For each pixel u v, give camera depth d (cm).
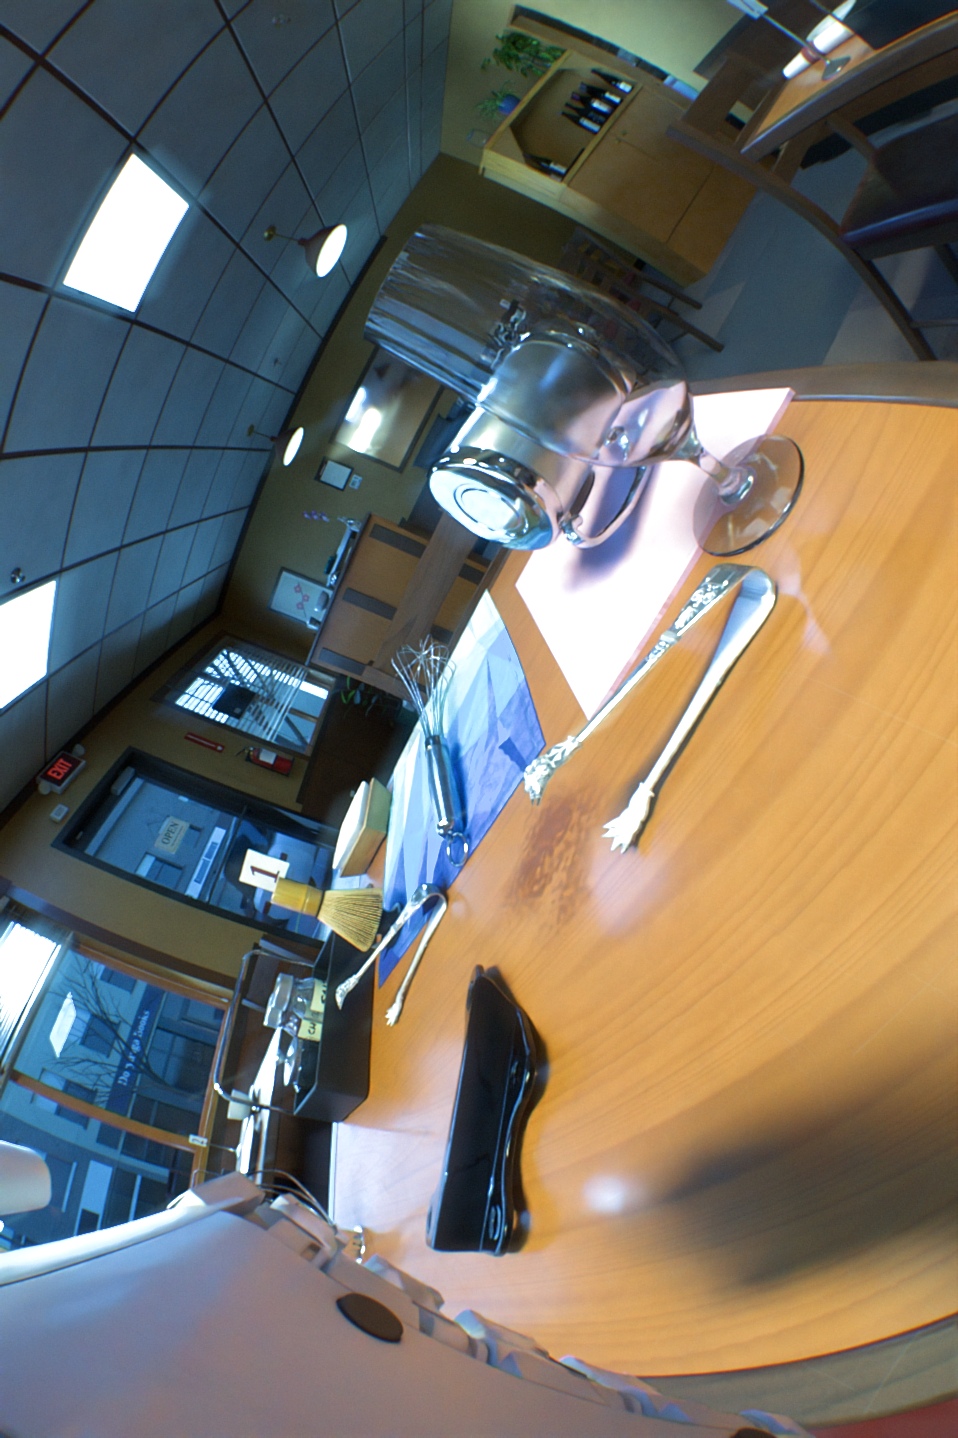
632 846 21.9
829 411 17.7
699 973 15.6
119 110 51.1
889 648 12.9
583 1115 17.0
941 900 9.1
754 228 181.3
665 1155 12.7
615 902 21.4
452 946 35.4
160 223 113.5
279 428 427.3
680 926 17.4
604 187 193.8
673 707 22.8
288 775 347.8
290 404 418.7
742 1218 9.1
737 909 15.3
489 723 46.1
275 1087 94.4
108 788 261.8
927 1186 5.6
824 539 16.7
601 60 135.7
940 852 9.6
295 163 156.4
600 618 32.3
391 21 92.7
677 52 93.7
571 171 186.4
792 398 20.5
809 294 128.1
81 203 72.3
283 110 111.4
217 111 84.0
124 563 256.7
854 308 104.6
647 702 24.9
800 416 19.6
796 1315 5.7
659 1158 12.9
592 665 31.0
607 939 20.8
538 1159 17.7
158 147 78.7
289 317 295.0
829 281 117.5
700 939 16.2
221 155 108.8
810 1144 9.0
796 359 130.4
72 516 180.7
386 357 410.3
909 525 12.9
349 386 420.6
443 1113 26.4
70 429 146.9
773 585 18.4
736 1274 8.0
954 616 10.9
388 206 307.3
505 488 26.6
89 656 255.9
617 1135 14.9
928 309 76.0
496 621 57.1
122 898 206.1
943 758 10.3
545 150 191.7
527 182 201.5
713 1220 9.8
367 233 313.6
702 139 49.7
